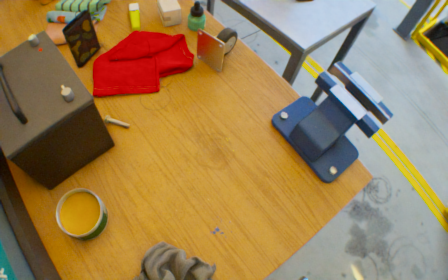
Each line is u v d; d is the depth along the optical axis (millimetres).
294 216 559
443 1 2478
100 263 519
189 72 689
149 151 607
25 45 496
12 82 460
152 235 542
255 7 754
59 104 440
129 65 664
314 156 569
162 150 608
